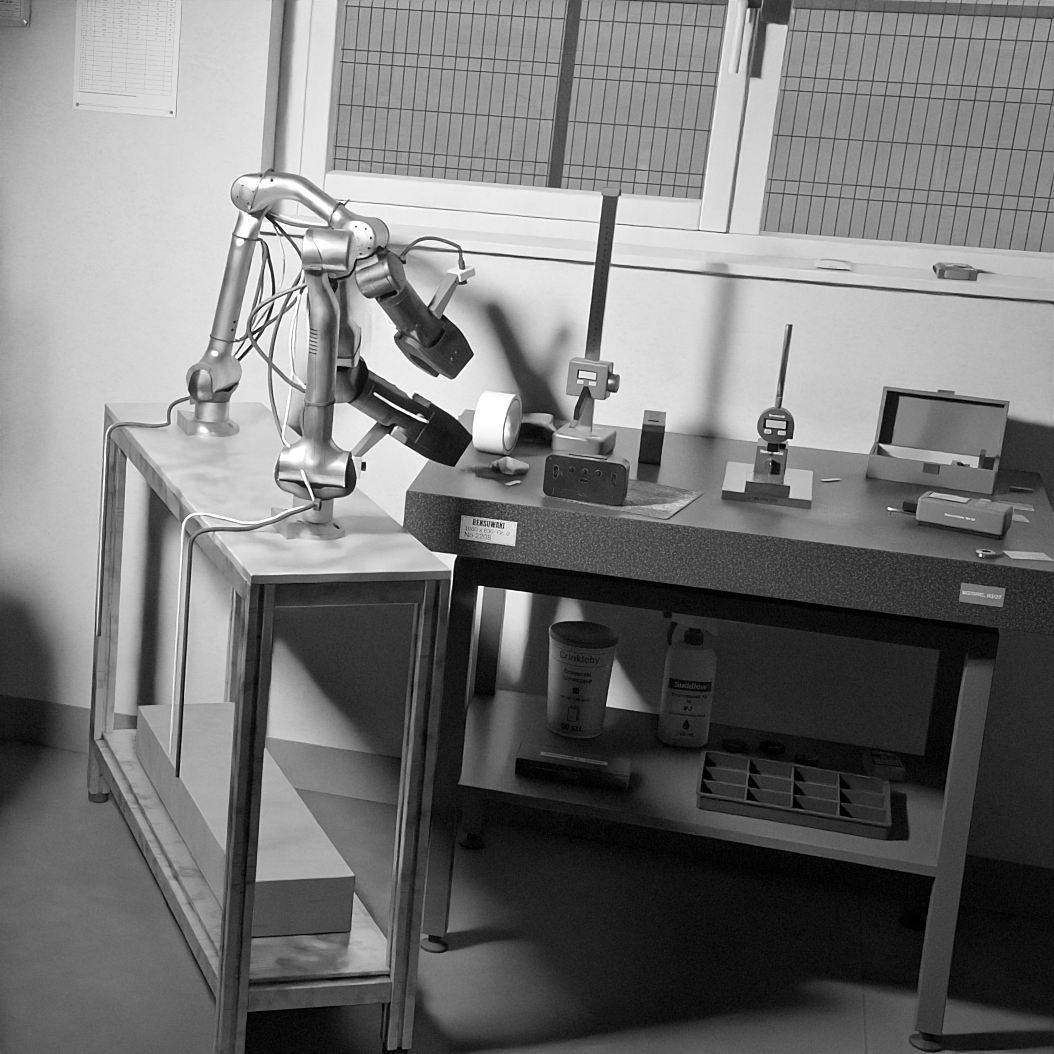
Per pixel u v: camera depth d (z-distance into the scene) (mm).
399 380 4263
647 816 3709
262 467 3819
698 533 3497
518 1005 3717
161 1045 3527
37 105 4335
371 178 4280
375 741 4462
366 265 3825
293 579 3251
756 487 3645
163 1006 3645
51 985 3693
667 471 3820
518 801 3766
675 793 3807
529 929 3984
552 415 4093
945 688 3968
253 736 3315
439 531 3615
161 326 4374
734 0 4018
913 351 3987
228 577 3361
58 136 4338
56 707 4641
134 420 4096
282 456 3420
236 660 4388
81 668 4609
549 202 4195
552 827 4393
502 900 4089
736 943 3986
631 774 3876
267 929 3572
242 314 4320
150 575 4513
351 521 3527
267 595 3249
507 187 4225
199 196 4287
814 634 4160
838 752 4035
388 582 3292
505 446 3887
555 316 4148
